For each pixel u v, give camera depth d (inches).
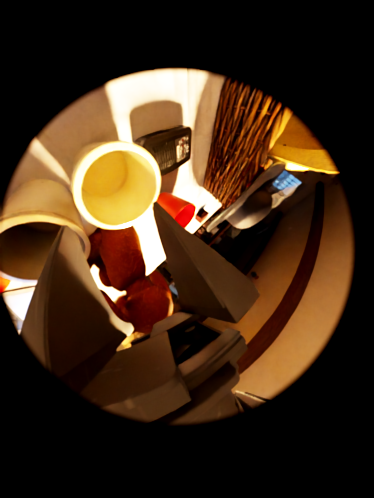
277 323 35.14
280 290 56.22
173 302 126.93
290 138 4.74
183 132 3.98
